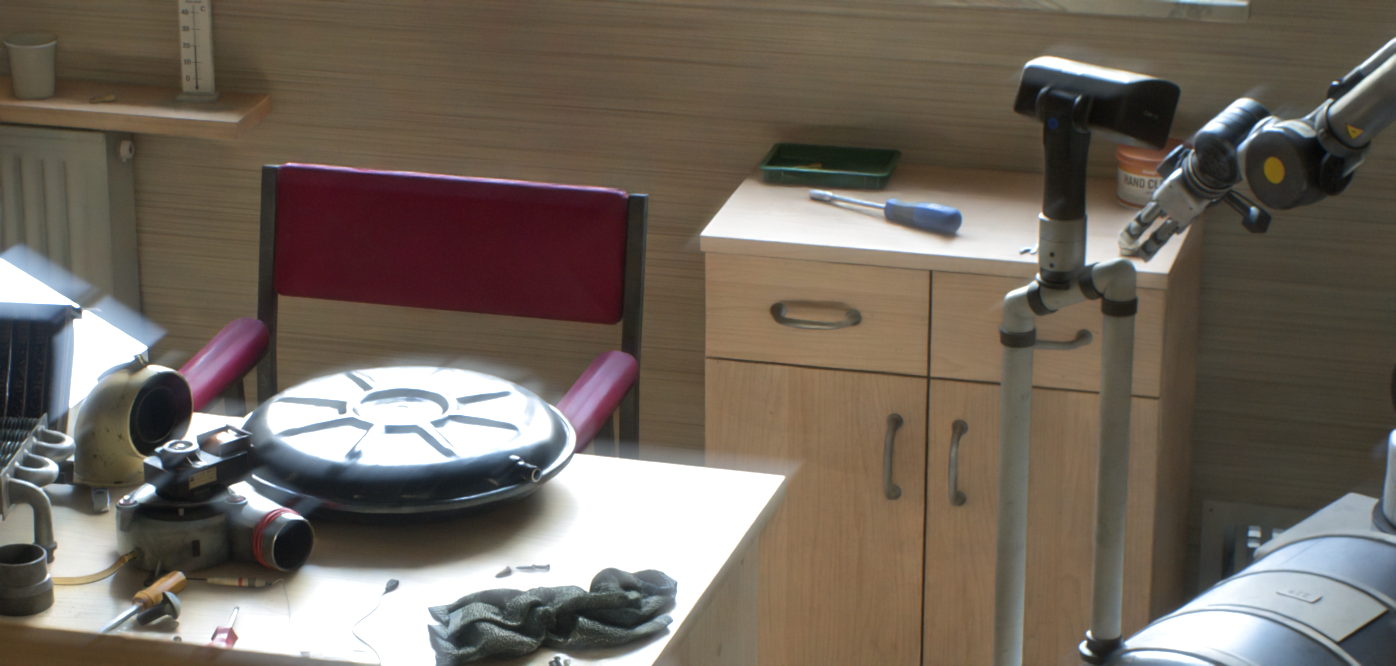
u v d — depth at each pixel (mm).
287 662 951
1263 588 4411
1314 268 5326
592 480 4571
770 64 5450
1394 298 5308
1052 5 5267
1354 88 4603
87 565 4379
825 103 5446
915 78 5396
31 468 4426
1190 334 5318
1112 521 4264
